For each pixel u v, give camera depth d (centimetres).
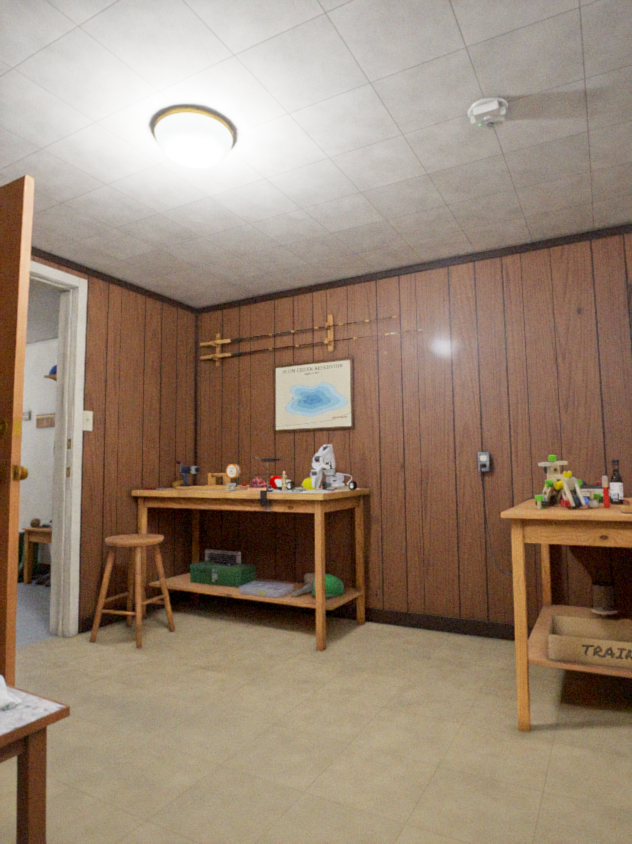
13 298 185.2
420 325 316.1
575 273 277.0
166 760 165.8
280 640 284.2
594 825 131.3
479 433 294.8
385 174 219.5
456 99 173.8
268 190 231.2
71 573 294.0
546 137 194.3
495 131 190.9
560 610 254.1
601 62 156.7
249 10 138.0
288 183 225.7
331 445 312.4
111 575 319.5
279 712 199.2
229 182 224.1
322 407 343.0
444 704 203.8
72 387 303.6
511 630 277.8
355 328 336.6
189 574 365.8
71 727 187.2
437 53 153.7
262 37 147.2
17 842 98.3
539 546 275.5
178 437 377.3
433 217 258.3
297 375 353.9
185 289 358.1
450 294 308.7
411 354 317.4
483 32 145.9
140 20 140.3
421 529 306.4
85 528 305.5
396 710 199.5
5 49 148.5
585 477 267.6
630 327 262.8
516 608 185.2
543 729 182.1
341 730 184.7
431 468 306.3
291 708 202.5
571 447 271.8
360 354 333.6
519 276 290.7
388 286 327.9
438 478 303.9
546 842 125.8
